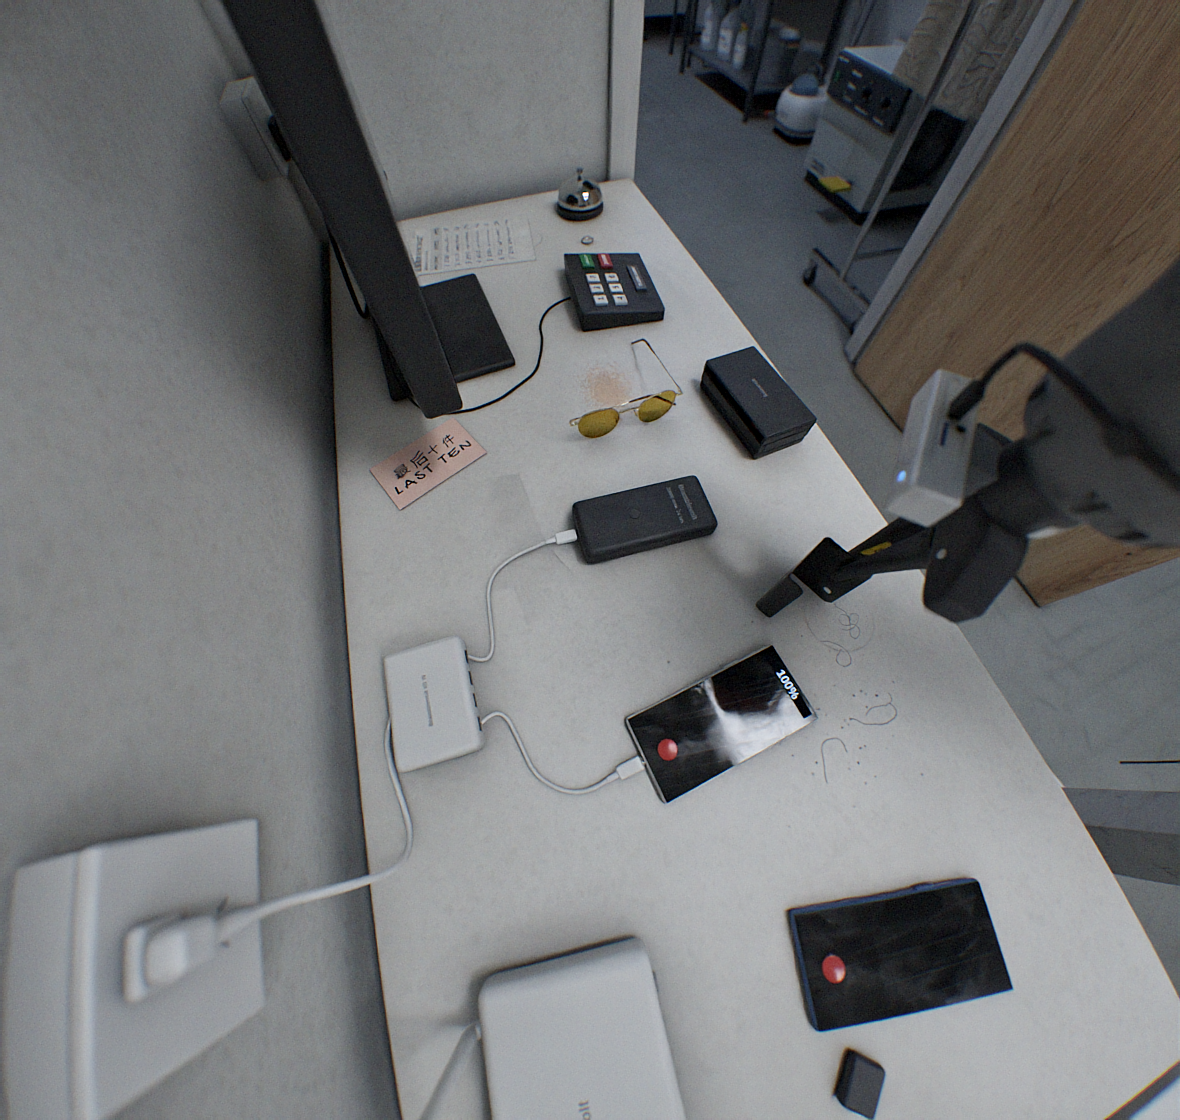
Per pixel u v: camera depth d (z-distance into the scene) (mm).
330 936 278
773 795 332
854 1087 245
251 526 333
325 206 222
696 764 335
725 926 295
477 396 528
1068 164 813
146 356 266
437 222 715
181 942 134
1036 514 193
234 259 411
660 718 351
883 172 1820
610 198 738
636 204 728
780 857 313
